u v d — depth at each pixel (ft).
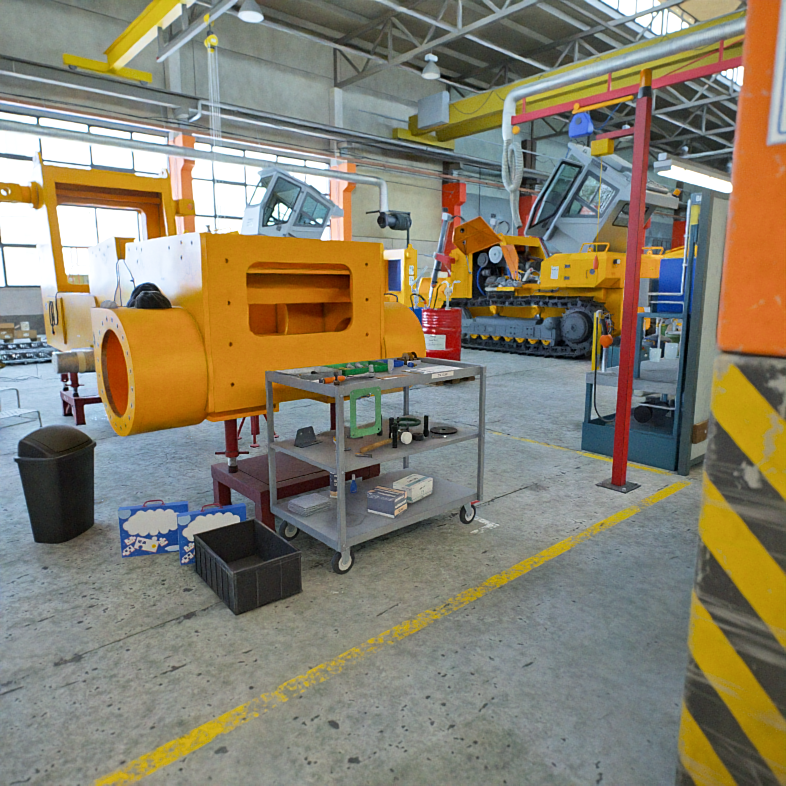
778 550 3.295
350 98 71.590
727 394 3.404
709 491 3.543
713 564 3.574
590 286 32.978
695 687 3.747
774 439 3.247
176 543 9.861
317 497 10.188
